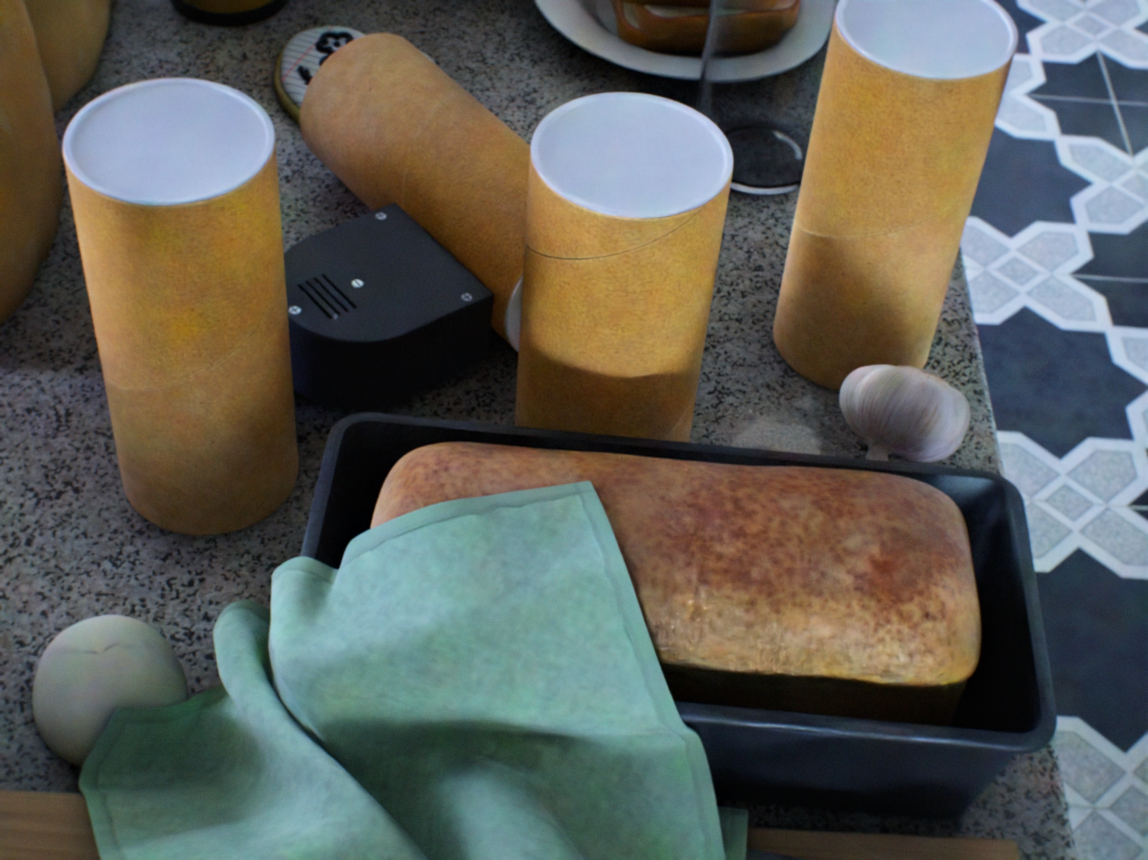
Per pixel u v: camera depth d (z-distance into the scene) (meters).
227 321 0.650
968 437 0.799
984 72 0.692
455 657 0.585
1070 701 1.813
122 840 0.592
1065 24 2.731
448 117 0.819
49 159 0.826
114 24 0.985
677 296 0.649
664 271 0.636
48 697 0.622
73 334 0.808
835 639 0.597
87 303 0.823
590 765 0.615
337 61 0.852
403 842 0.562
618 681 0.587
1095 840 1.698
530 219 0.651
